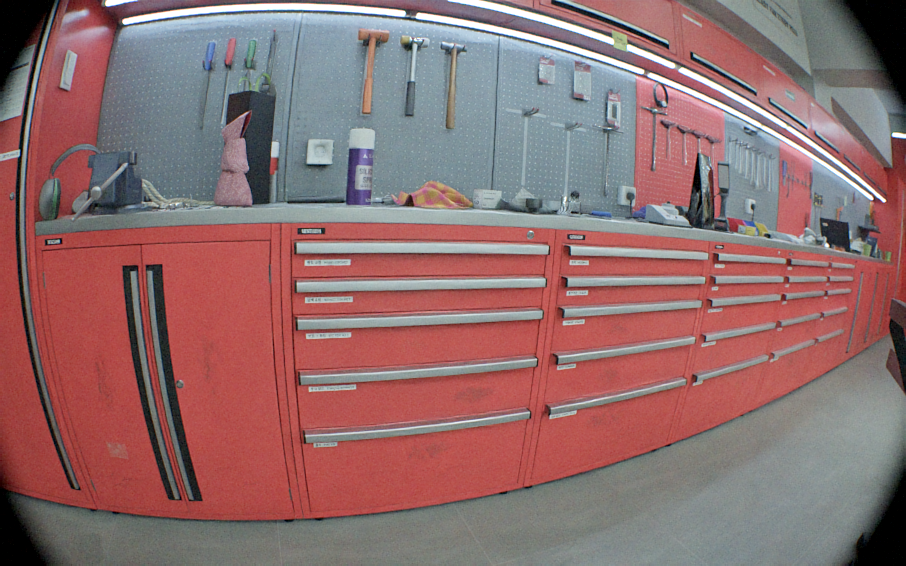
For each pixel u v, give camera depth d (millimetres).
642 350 1490
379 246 1102
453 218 1179
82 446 922
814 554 882
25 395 816
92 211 879
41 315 818
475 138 1623
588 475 1608
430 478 1339
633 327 1489
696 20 1558
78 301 867
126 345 943
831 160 2454
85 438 924
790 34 2006
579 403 1438
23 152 694
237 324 1047
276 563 1041
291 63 1337
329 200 1334
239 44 1270
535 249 1251
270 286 1063
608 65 1746
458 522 1334
